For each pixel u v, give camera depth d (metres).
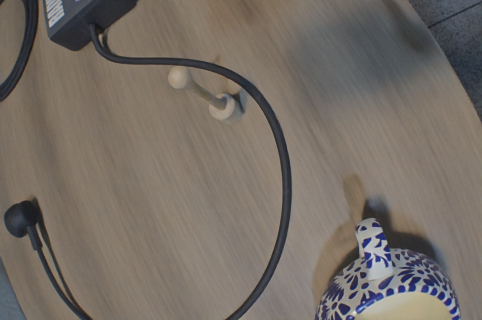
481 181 0.220
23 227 0.285
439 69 0.232
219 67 0.265
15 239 0.320
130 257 0.281
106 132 0.293
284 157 0.250
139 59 0.282
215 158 0.268
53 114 0.311
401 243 0.233
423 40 0.236
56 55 0.317
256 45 0.266
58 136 0.307
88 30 0.283
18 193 0.320
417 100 0.236
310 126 0.253
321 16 0.256
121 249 0.283
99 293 0.287
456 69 0.997
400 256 0.184
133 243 0.281
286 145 0.257
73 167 0.300
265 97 0.262
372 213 0.239
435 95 0.232
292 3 0.262
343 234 0.243
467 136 0.225
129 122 0.287
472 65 0.981
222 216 0.264
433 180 0.230
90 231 0.292
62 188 0.303
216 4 0.276
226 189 0.265
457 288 0.218
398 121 0.239
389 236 0.235
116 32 0.298
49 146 0.310
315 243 0.247
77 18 0.258
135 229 0.281
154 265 0.275
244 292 0.257
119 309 0.282
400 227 0.234
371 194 0.241
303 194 0.252
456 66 0.997
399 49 0.241
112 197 0.288
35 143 0.316
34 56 0.327
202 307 0.264
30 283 0.312
